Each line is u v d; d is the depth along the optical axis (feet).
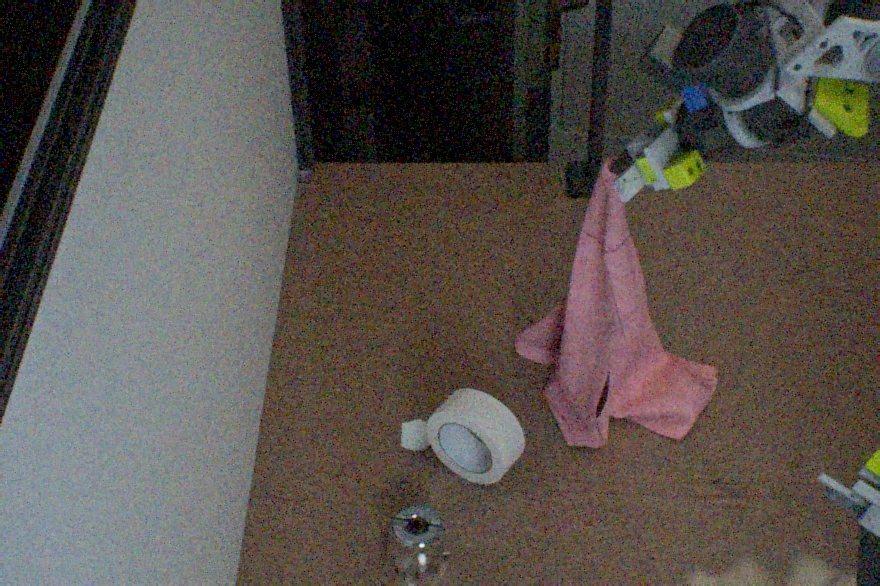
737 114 4.130
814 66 3.897
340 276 5.721
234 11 4.621
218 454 4.370
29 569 2.567
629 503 4.877
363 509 4.887
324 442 5.105
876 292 5.578
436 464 5.020
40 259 2.401
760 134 4.116
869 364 5.307
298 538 4.807
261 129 5.179
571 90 9.939
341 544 4.785
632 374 5.214
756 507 4.851
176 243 3.771
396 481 4.970
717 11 3.942
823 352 5.357
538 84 6.258
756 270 5.684
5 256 2.393
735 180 6.084
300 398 5.258
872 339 5.398
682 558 4.710
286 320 5.551
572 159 10.313
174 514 3.757
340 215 5.987
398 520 4.690
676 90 4.170
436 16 7.525
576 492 4.916
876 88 9.494
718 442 5.059
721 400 5.199
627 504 4.874
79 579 2.882
